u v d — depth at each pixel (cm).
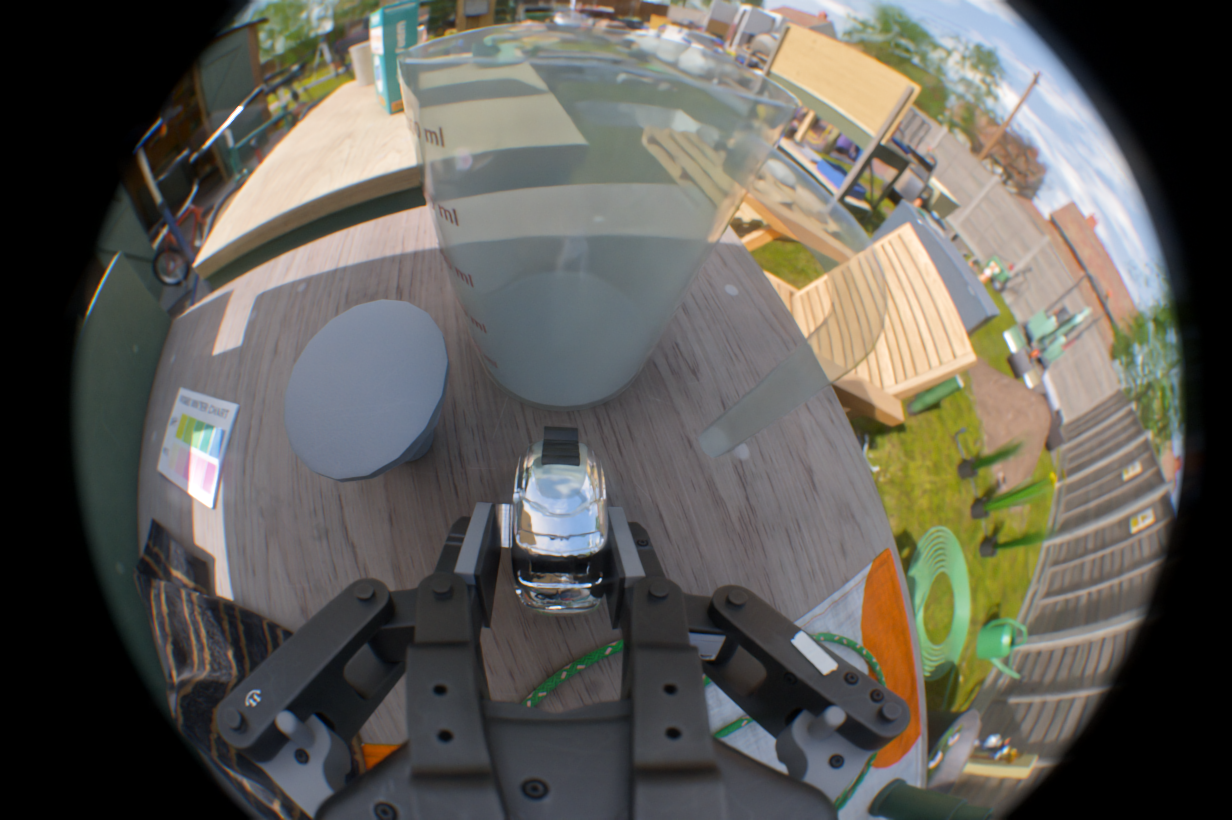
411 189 27.3
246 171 49.7
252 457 11.9
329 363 9.6
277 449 12.7
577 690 12.0
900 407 71.0
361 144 25.6
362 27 303.5
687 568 15.3
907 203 154.4
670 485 16.9
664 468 17.2
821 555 16.8
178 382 10.8
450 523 14.0
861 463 19.9
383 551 12.6
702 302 22.4
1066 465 203.1
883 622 15.5
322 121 29.2
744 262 25.4
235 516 10.2
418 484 14.3
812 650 5.6
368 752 7.5
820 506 18.0
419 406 9.8
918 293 70.7
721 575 15.5
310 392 9.0
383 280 18.3
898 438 140.4
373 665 5.3
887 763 10.4
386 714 9.1
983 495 143.7
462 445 15.5
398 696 9.8
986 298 134.5
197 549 8.0
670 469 17.2
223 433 11.3
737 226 165.2
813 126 417.7
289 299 16.2
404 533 13.2
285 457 12.7
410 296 18.2
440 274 19.3
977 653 96.3
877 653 14.5
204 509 9.3
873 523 18.3
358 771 6.2
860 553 17.3
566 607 9.1
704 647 7.2
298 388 8.9
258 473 11.7
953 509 132.3
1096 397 205.3
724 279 23.9
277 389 13.8
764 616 6.8
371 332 10.4
